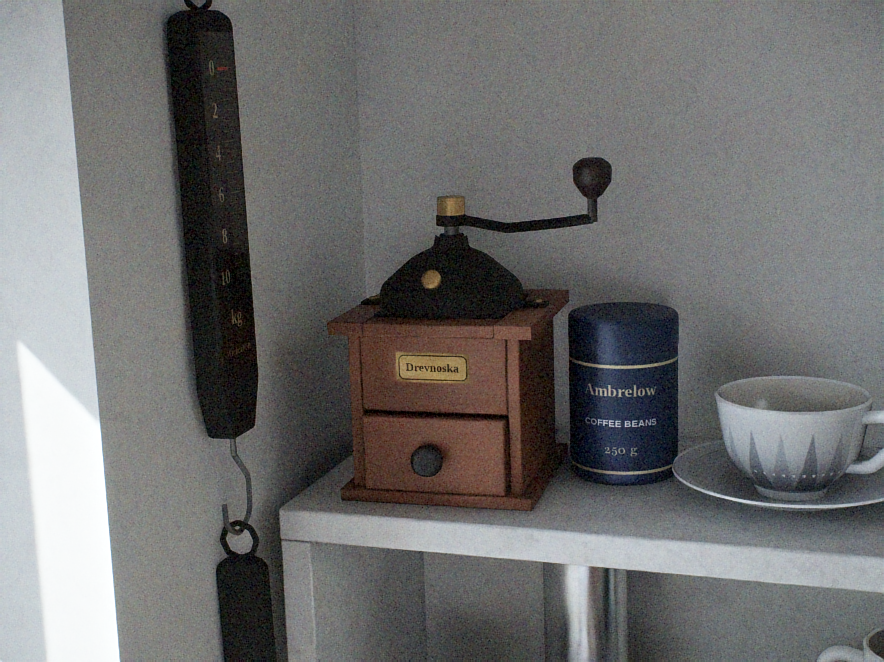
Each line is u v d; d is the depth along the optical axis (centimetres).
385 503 82.8
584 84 92.6
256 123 82.7
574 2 91.7
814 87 87.9
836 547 73.2
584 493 83.4
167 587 74.3
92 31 65.8
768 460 77.7
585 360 84.0
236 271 76.1
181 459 75.3
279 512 82.6
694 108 90.6
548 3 92.2
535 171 94.9
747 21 88.4
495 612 101.7
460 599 102.4
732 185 90.8
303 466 90.9
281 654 88.6
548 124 93.9
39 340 67.6
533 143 94.5
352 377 82.5
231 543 81.3
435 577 102.7
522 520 79.0
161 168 72.3
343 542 81.6
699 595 96.3
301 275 89.6
